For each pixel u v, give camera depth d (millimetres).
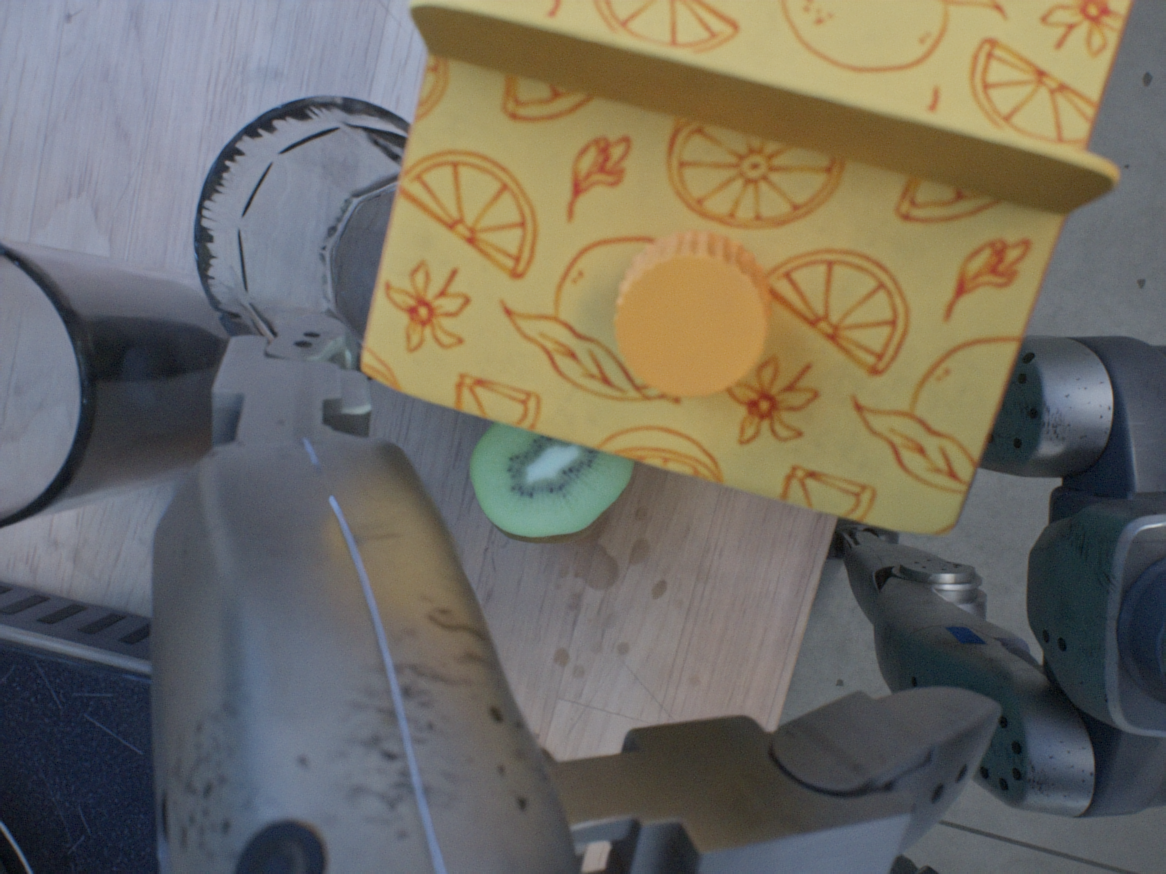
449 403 120
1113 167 82
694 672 325
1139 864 1236
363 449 121
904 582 837
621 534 322
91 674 283
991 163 86
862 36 99
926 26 99
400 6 308
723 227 102
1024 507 1195
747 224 101
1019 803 541
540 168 102
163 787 95
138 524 338
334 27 310
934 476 111
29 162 325
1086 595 467
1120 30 100
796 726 125
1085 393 497
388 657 88
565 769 109
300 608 90
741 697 325
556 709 331
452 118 102
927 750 126
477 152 103
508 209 105
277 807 76
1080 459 509
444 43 94
